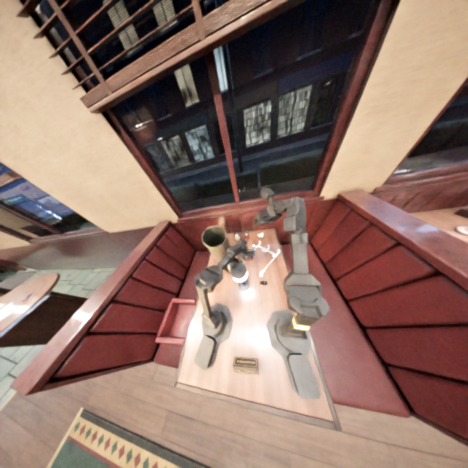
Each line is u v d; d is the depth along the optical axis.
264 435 0.718
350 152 0.620
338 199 0.822
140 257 0.821
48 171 0.851
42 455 0.852
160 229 1.049
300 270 0.318
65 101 0.555
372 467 0.580
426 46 0.380
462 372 0.346
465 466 0.529
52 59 0.462
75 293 2.141
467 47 0.374
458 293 0.352
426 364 0.420
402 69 0.418
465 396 0.340
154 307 0.879
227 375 0.492
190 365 0.544
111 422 0.899
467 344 0.337
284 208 0.345
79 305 1.169
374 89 0.457
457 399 0.354
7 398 1.173
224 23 0.356
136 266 0.787
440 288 0.386
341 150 0.617
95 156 0.742
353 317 0.724
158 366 1.091
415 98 0.465
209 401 0.869
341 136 0.590
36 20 0.405
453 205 0.791
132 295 0.746
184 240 1.351
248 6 0.334
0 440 0.957
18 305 1.188
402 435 0.618
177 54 0.409
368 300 0.629
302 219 0.316
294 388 0.422
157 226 1.113
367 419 0.676
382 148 0.596
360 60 0.424
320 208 0.899
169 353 0.812
